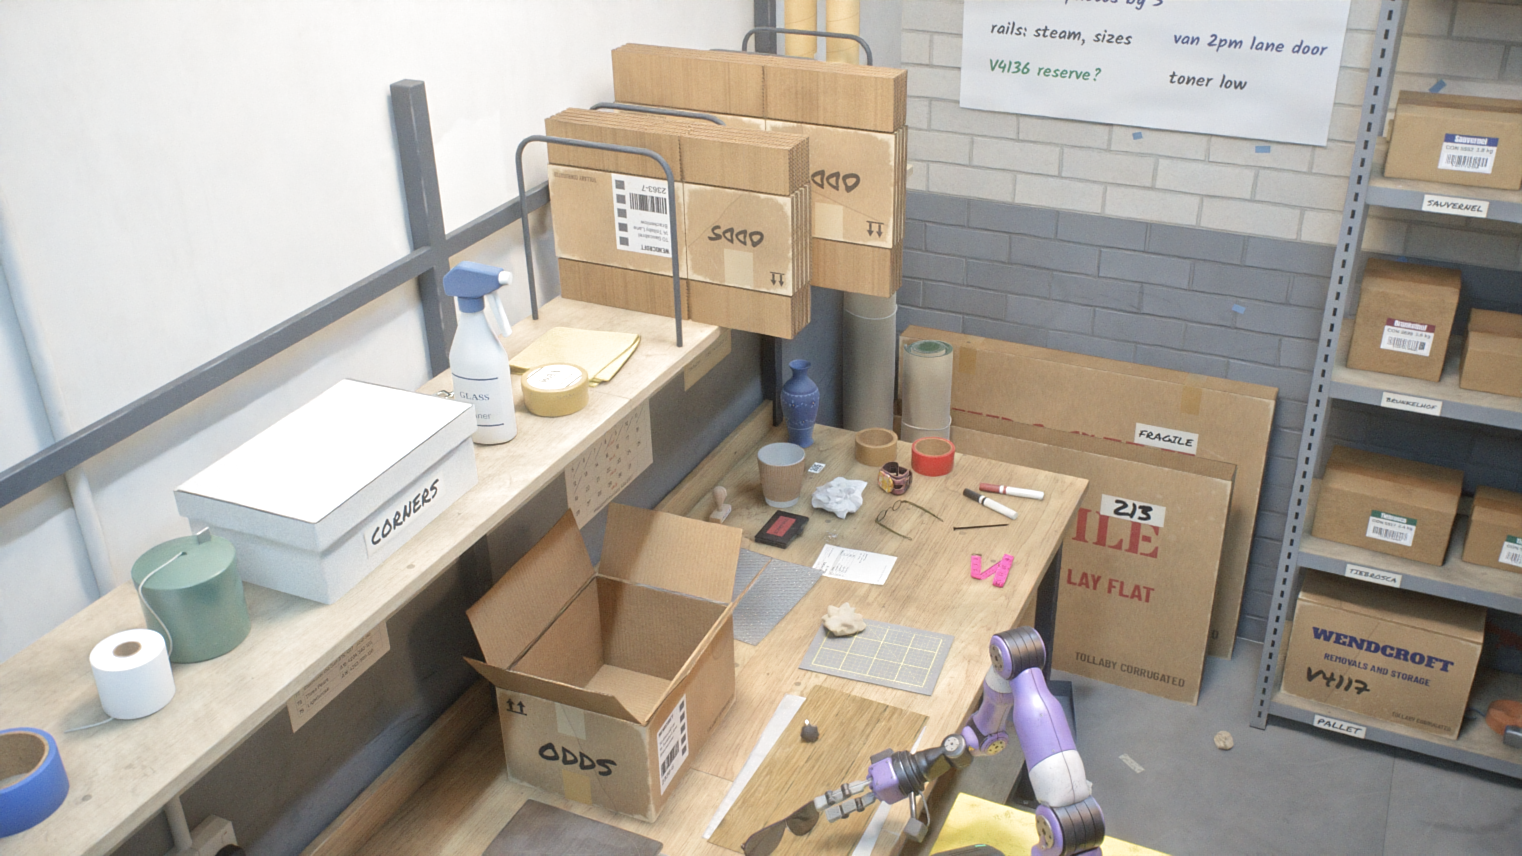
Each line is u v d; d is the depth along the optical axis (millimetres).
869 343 3522
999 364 3798
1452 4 3058
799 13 2704
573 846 1990
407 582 1579
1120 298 3690
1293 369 3572
